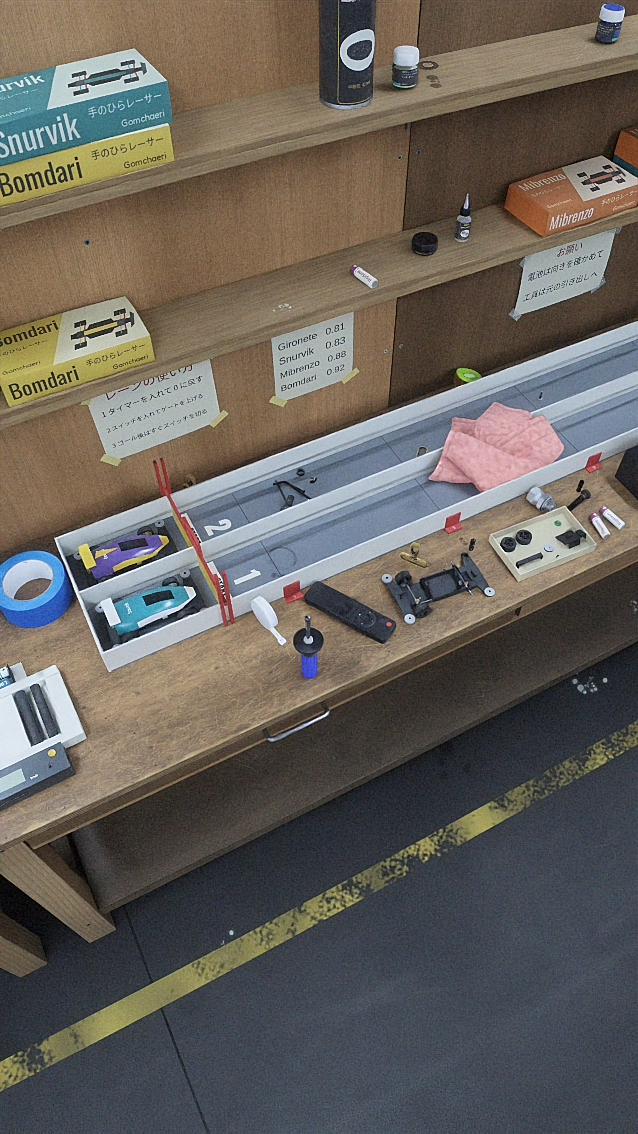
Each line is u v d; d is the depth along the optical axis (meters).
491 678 1.785
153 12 0.832
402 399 1.519
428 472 1.396
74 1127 1.416
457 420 1.462
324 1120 1.423
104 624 1.216
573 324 1.597
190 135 0.889
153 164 0.841
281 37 0.915
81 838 1.578
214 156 0.853
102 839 1.577
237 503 1.358
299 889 1.670
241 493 1.371
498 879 1.678
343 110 0.923
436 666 1.805
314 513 1.326
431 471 1.398
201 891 1.669
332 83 0.905
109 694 1.149
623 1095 1.439
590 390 1.449
